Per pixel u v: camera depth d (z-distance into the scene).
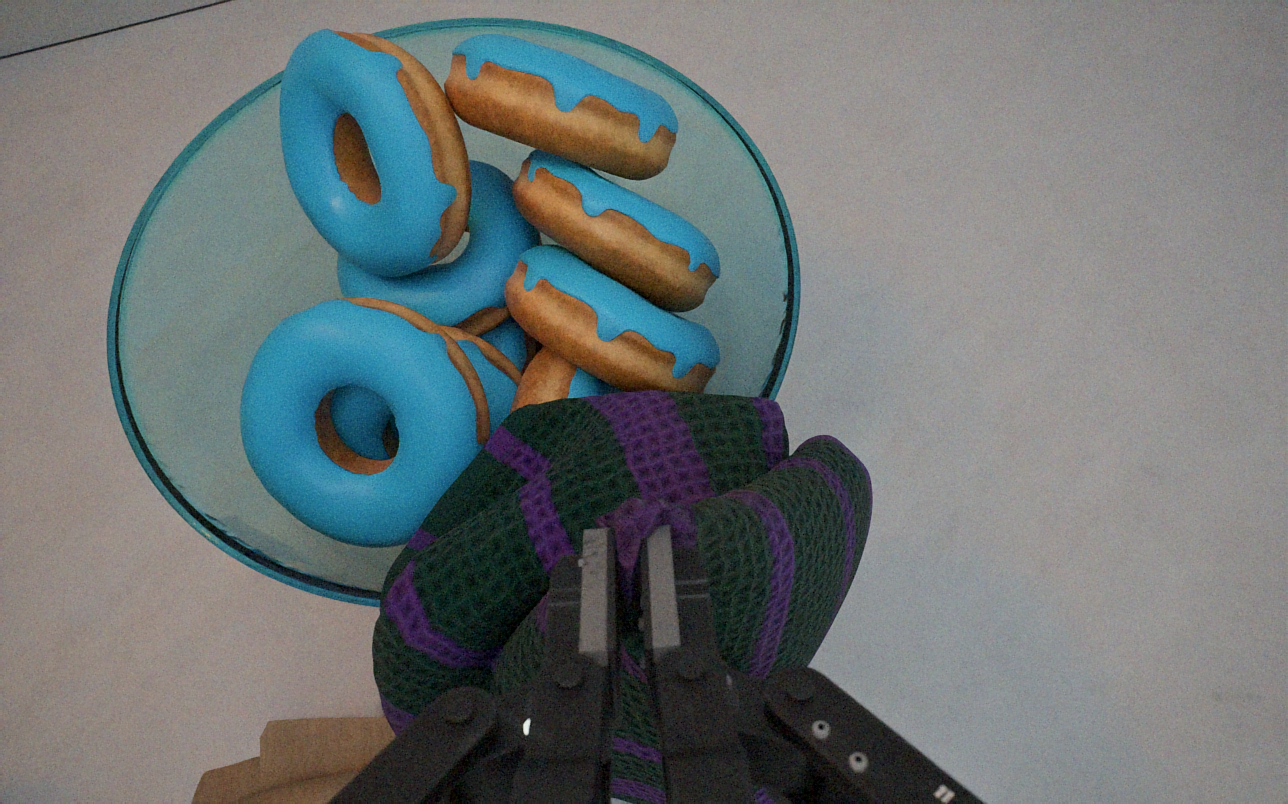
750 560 0.222
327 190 0.362
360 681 0.416
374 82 0.316
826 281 0.506
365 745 0.384
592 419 0.316
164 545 0.443
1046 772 0.399
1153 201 0.530
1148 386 0.479
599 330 0.322
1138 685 0.415
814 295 0.503
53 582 0.435
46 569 0.438
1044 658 0.420
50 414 0.472
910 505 0.451
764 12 0.594
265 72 0.572
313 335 0.312
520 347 0.406
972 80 0.570
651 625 0.163
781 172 0.539
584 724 0.144
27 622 0.427
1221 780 0.398
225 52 0.579
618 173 0.338
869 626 0.426
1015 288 0.505
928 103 0.562
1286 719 0.408
